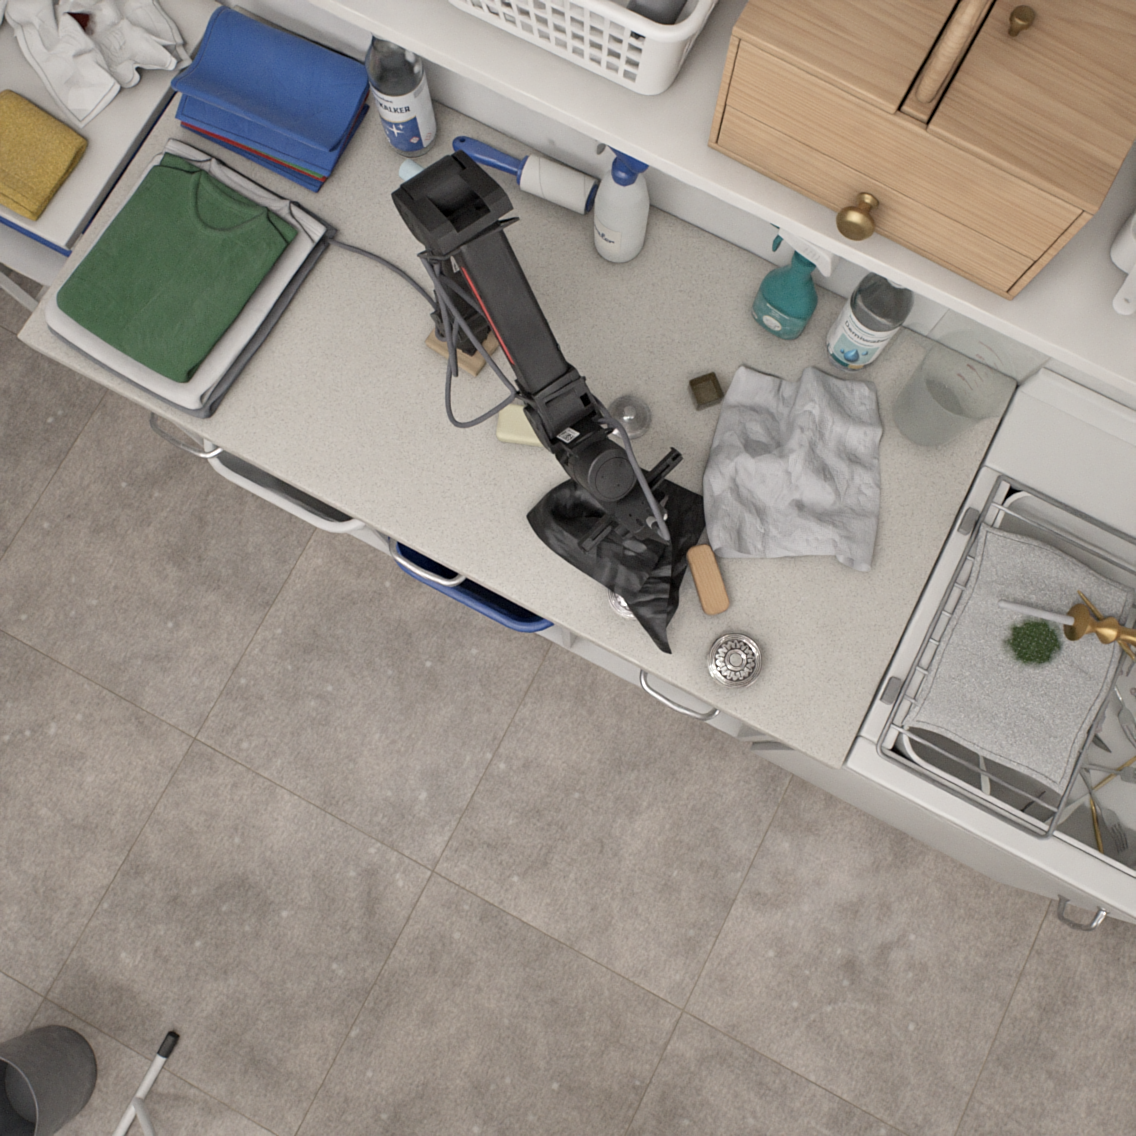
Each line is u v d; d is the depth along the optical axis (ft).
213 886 6.914
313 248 4.551
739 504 4.280
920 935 6.855
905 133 2.364
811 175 2.685
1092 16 2.355
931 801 4.143
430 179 3.178
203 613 7.267
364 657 7.208
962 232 2.572
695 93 2.844
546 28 2.752
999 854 5.139
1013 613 4.243
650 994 6.784
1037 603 4.250
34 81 4.762
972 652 4.214
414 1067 6.698
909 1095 6.666
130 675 7.184
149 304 4.359
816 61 2.333
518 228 4.622
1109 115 2.307
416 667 7.195
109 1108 6.649
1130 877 4.090
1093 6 2.360
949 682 4.188
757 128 2.628
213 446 6.263
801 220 2.771
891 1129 6.628
